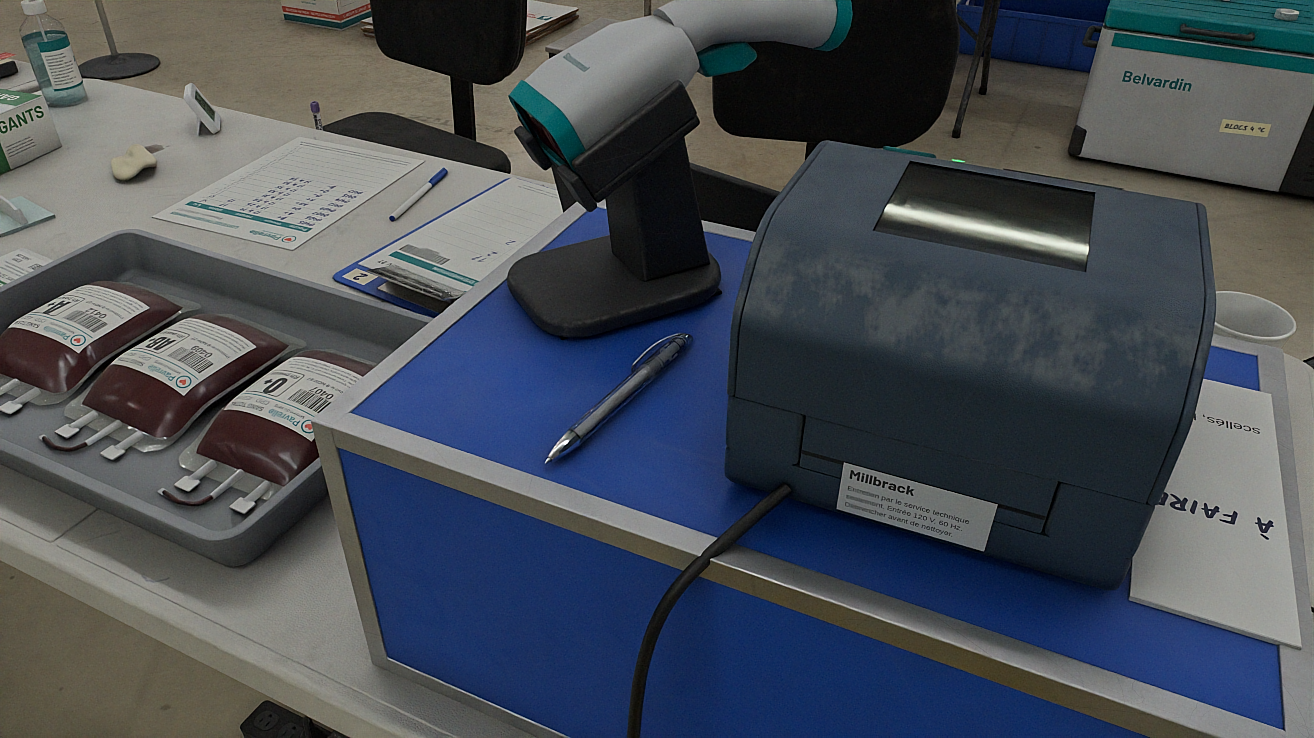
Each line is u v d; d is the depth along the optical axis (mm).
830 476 461
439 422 544
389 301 1047
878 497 456
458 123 2151
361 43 4121
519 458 520
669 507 491
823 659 466
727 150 3241
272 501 725
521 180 1295
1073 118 3518
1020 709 427
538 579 532
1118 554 421
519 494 498
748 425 464
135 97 1539
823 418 443
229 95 3600
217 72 3803
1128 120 3063
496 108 3527
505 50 1900
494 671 605
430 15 1978
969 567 460
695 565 461
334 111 3483
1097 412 388
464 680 627
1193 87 2935
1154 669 414
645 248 625
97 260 1048
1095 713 408
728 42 598
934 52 1638
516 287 636
